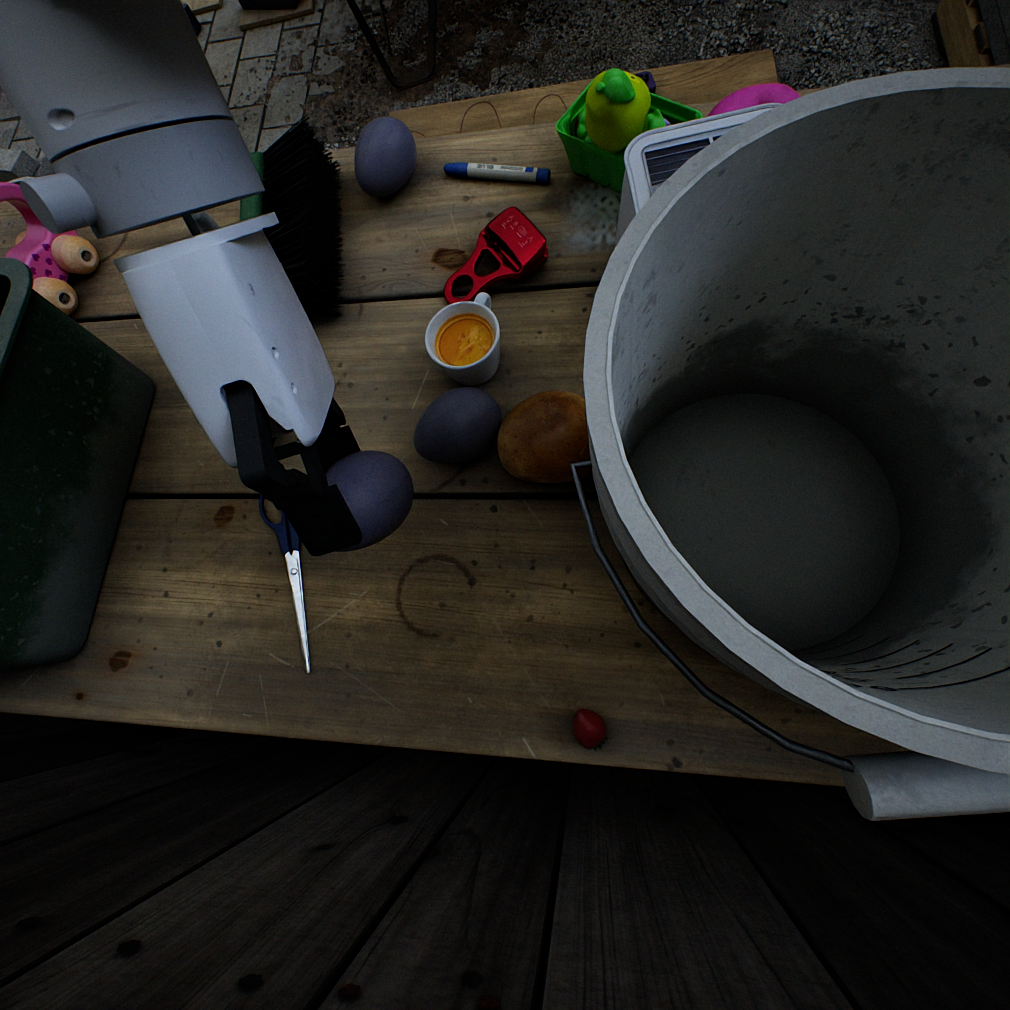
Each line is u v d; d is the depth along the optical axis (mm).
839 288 294
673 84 1517
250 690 424
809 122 203
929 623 289
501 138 536
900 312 292
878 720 143
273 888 304
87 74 177
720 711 362
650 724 367
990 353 271
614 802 482
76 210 197
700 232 232
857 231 258
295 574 441
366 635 420
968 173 219
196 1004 211
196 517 476
